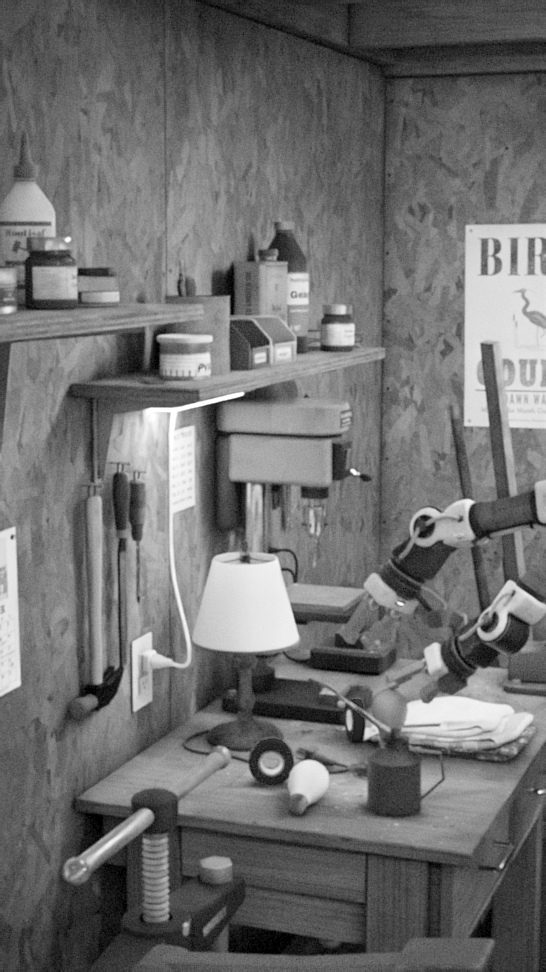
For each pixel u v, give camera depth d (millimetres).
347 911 2240
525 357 3567
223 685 2857
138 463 2465
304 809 2241
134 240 2407
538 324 3546
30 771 2191
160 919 1867
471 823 2217
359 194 3453
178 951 1367
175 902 1951
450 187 3572
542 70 3428
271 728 2583
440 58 3499
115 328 1781
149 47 2419
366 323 3555
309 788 2265
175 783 1916
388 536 3746
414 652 3766
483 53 3465
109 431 2306
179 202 2556
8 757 2131
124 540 2433
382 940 2204
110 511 2382
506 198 3531
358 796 2324
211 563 2771
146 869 1857
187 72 2557
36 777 2209
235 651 2477
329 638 3080
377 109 3542
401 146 3598
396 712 2476
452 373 3633
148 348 2476
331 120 3247
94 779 2382
